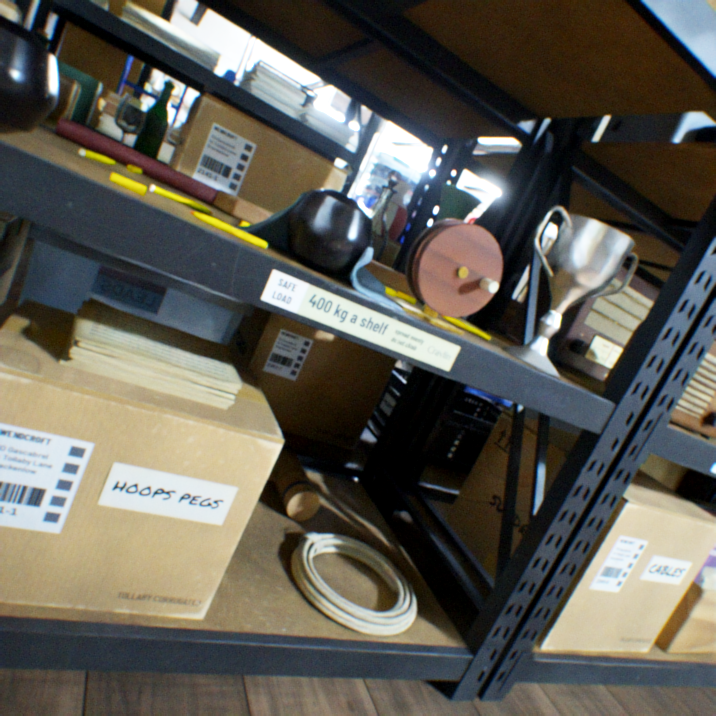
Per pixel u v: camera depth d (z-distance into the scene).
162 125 2.834
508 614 0.980
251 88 2.985
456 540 1.253
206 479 0.714
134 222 0.542
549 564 0.975
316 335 1.525
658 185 1.378
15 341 0.647
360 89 1.769
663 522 1.130
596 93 1.053
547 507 0.957
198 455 0.698
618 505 1.063
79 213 0.522
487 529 1.314
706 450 1.039
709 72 0.744
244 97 2.901
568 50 0.947
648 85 0.936
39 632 0.653
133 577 0.723
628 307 1.346
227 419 0.715
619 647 1.243
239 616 0.823
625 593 1.167
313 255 0.683
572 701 1.166
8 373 0.585
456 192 1.457
